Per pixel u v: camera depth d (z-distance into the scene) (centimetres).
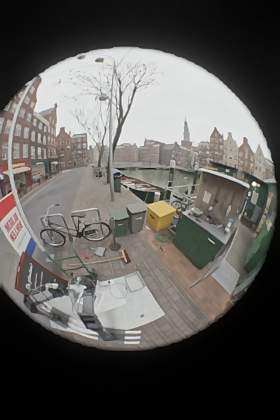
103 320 25.3
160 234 231.3
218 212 118.0
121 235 229.4
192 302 55.8
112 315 31.3
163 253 174.8
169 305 67.2
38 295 14.1
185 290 85.2
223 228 101.6
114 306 40.1
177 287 96.2
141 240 216.4
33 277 44.2
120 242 211.4
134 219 220.7
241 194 67.6
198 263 118.2
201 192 154.1
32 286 31.9
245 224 164.8
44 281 57.2
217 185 115.7
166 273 129.3
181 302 65.2
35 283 40.1
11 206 63.7
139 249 191.3
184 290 85.7
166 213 223.3
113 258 169.3
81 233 189.4
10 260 65.3
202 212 140.2
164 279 118.2
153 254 175.7
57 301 29.8
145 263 156.7
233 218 84.6
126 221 213.2
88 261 156.6
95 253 177.4
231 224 87.8
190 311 39.4
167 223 243.7
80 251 177.3
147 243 206.4
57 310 19.6
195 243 133.3
